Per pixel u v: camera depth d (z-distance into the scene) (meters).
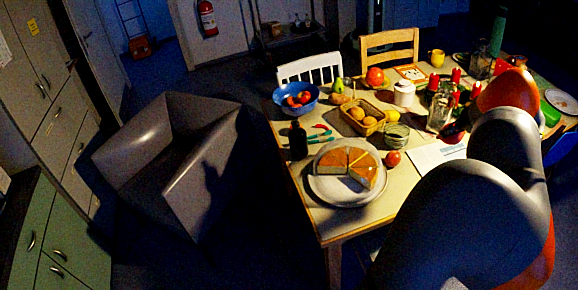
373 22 3.019
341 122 1.396
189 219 1.378
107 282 1.505
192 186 1.352
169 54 4.206
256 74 3.351
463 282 0.305
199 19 3.280
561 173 1.840
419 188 0.328
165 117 1.785
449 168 0.311
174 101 1.784
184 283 1.621
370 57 1.688
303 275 1.615
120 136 1.577
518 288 0.258
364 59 1.675
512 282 0.257
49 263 1.047
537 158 0.356
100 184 1.847
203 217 1.475
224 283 1.613
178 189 1.271
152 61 4.119
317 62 1.646
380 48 3.145
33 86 1.246
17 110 1.077
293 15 3.630
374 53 3.214
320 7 3.665
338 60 1.672
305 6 3.597
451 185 0.292
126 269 1.698
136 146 1.628
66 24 2.413
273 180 2.167
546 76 2.864
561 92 1.387
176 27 3.227
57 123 1.455
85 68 2.784
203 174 1.409
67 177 1.444
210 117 1.659
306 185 1.143
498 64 1.436
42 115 1.304
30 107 1.196
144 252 1.793
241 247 1.785
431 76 1.362
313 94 1.499
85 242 1.432
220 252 1.769
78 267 1.273
